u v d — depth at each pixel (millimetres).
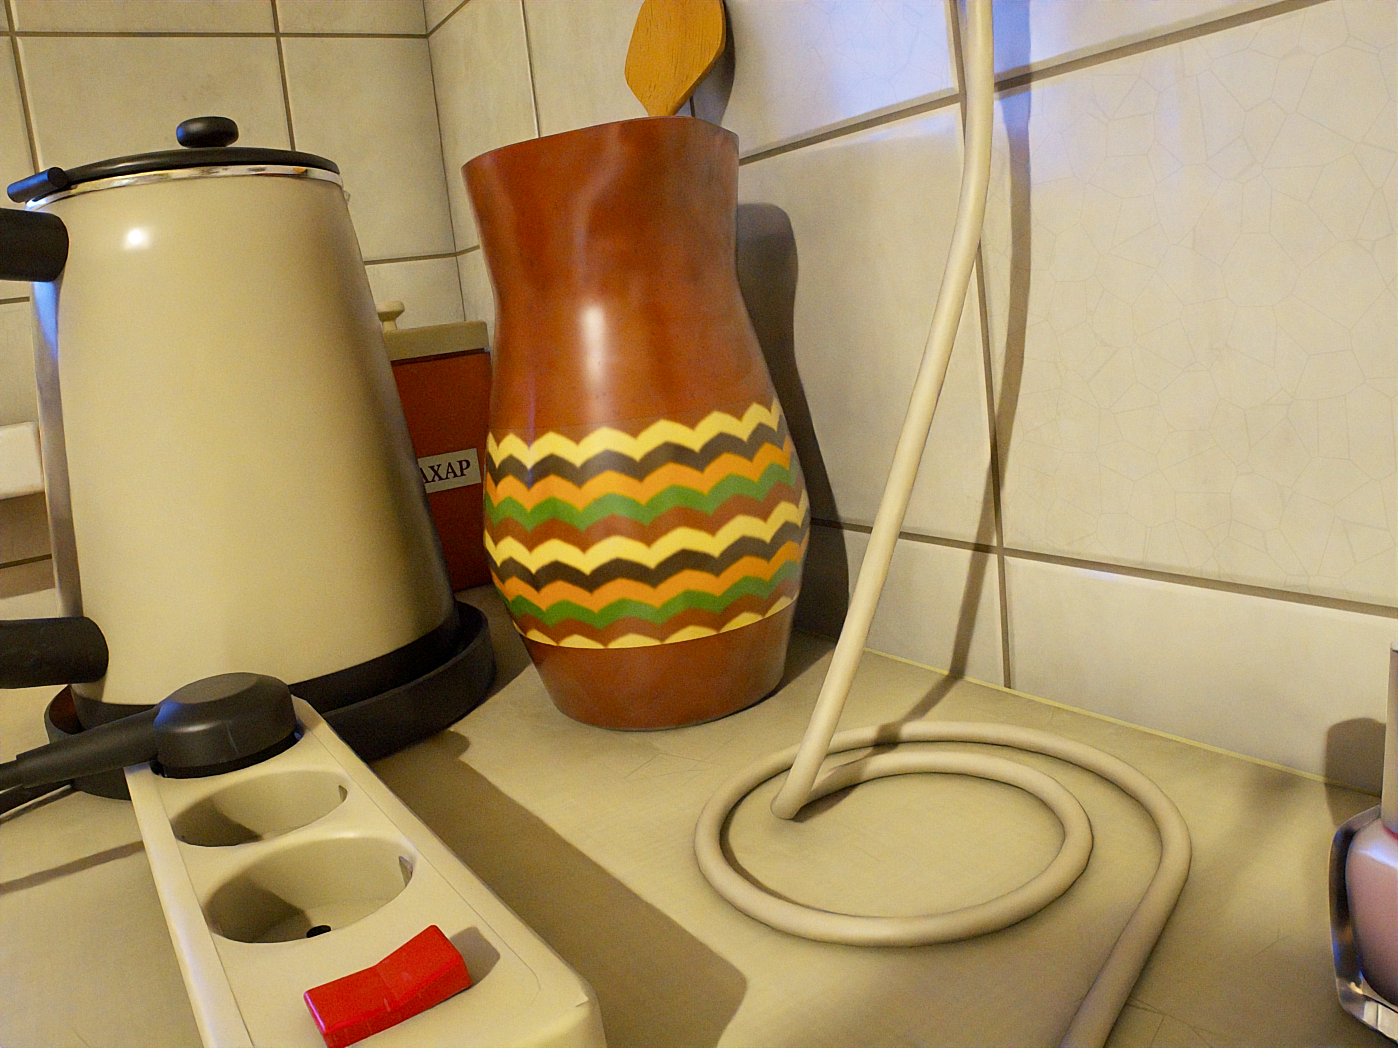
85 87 551
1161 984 190
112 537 329
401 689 355
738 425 333
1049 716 321
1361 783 249
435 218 677
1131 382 286
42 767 240
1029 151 298
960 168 321
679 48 405
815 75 367
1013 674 345
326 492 350
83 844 302
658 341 323
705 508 323
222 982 161
